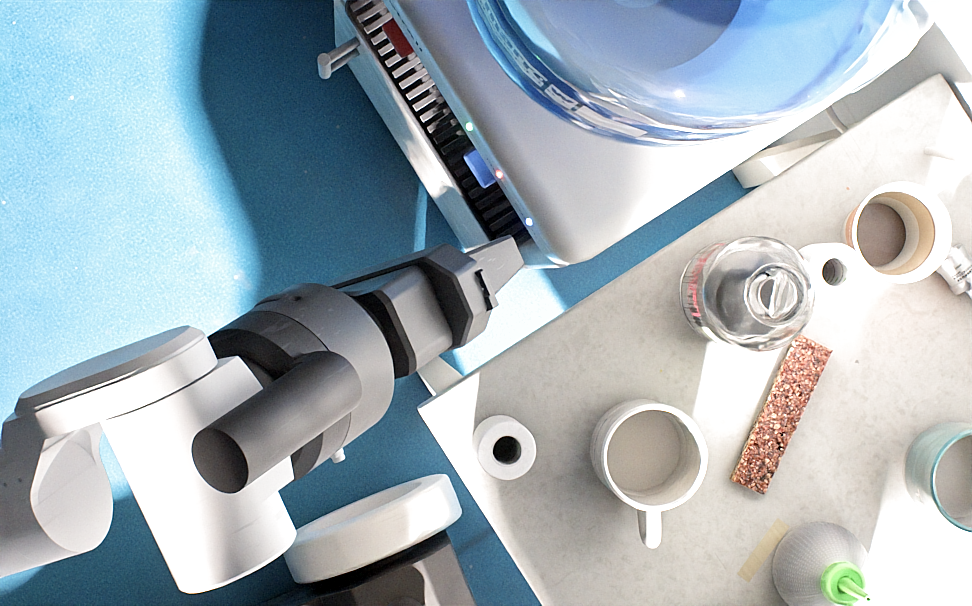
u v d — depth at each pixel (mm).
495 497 1659
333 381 1042
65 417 1031
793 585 1620
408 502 2229
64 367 2390
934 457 1589
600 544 1664
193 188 2398
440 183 2097
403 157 2412
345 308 1109
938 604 1682
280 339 1072
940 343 1681
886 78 1850
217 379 1032
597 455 1594
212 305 2400
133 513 2395
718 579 1670
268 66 2402
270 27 2402
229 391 1037
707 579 1670
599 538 1664
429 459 2416
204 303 2399
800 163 1673
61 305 2389
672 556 1668
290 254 2405
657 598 1667
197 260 2398
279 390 1022
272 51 2402
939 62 1691
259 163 2402
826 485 1676
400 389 2414
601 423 1623
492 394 1658
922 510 1654
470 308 1151
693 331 1668
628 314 1665
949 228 1591
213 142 2399
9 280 2385
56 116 2387
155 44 2394
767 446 1661
